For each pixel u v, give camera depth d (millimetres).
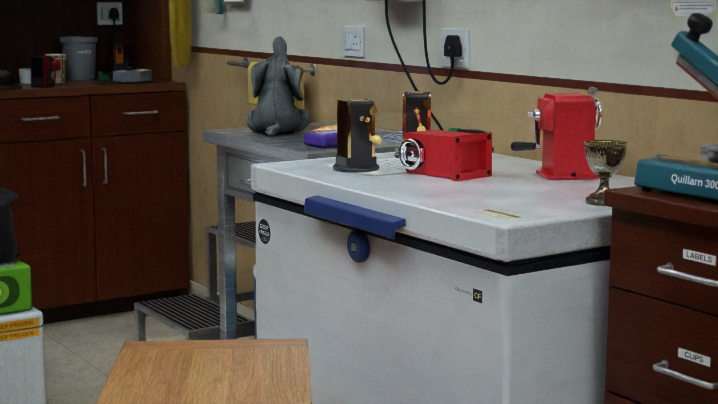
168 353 2549
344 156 2810
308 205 2648
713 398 2044
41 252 4498
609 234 2285
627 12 2770
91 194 4573
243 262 4489
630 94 2785
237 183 3469
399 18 3518
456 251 2285
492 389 2226
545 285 2214
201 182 4724
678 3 2641
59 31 4901
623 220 2181
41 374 3425
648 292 2146
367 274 2545
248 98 4336
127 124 4612
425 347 2391
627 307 2193
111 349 4290
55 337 4438
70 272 4572
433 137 2717
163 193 4737
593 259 2271
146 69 4735
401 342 2459
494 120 3201
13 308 3377
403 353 2457
